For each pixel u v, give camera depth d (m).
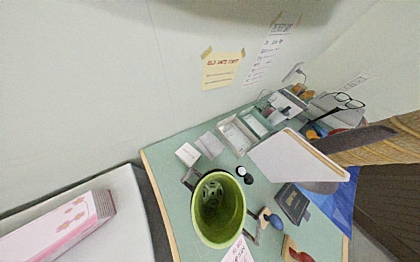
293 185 0.404
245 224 0.315
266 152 0.356
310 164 0.266
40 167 0.246
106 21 0.143
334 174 0.241
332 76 0.852
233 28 0.238
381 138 0.310
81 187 0.284
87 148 0.260
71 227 0.217
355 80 0.785
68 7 0.131
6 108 0.165
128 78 0.191
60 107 0.182
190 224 0.285
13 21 0.128
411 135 0.376
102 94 0.191
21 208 0.311
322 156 0.263
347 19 0.621
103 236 0.253
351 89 0.807
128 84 0.198
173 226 0.276
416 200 0.938
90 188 0.285
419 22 0.661
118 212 0.271
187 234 0.275
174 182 0.325
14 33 0.131
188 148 0.356
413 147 0.380
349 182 0.499
